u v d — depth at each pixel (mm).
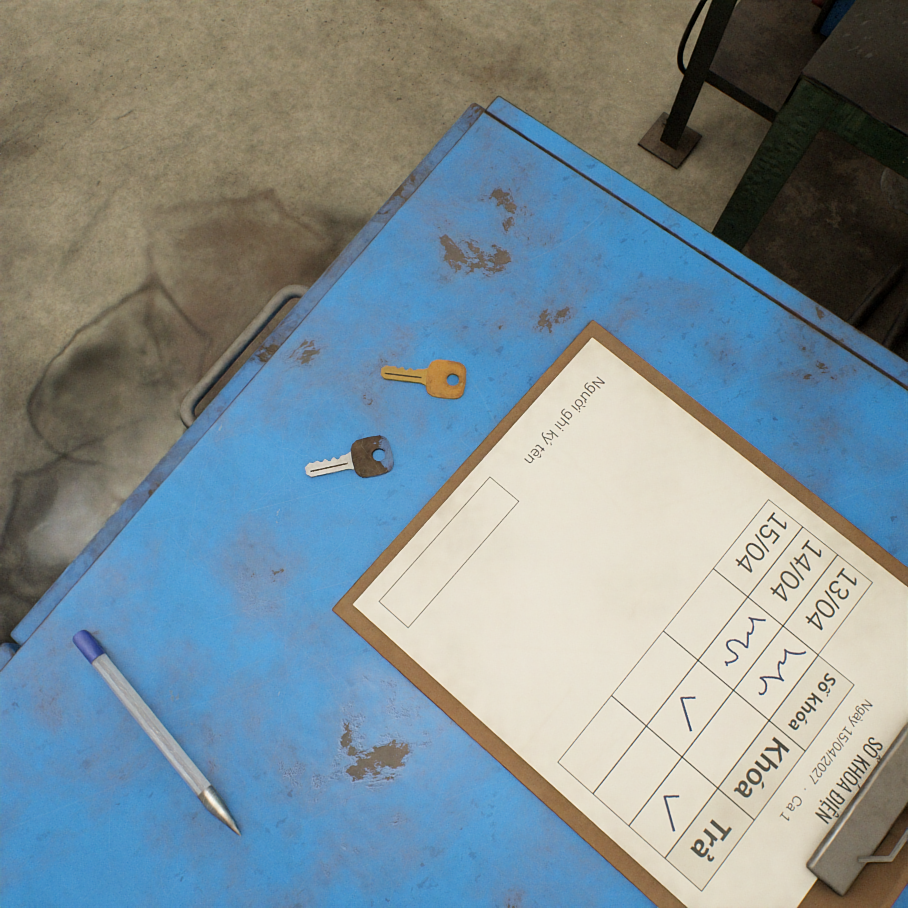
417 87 1643
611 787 463
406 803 464
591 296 538
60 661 483
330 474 509
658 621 485
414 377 522
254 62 1657
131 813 463
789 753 467
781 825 458
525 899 453
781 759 466
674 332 532
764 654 480
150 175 1596
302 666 482
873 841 449
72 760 470
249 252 1557
